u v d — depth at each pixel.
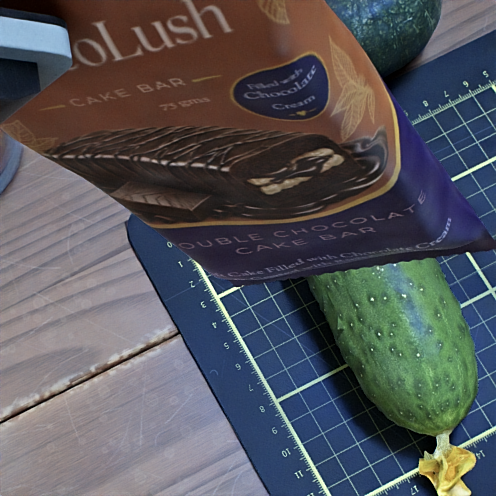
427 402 0.521
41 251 0.586
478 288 0.574
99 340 0.572
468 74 0.607
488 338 0.567
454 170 0.592
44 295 0.579
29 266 0.584
